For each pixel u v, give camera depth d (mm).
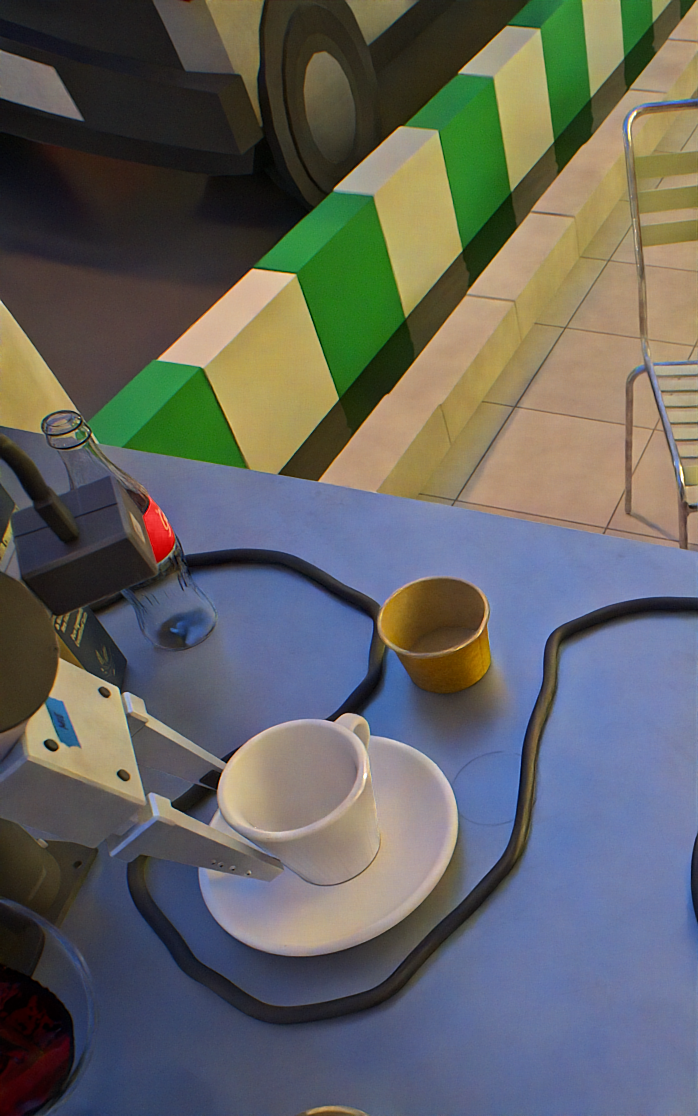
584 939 558
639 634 698
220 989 535
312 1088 512
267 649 695
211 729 653
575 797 616
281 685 675
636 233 1853
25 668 342
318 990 544
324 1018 528
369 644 697
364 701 666
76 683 450
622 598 720
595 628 703
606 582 730
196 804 618
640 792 617
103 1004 541
